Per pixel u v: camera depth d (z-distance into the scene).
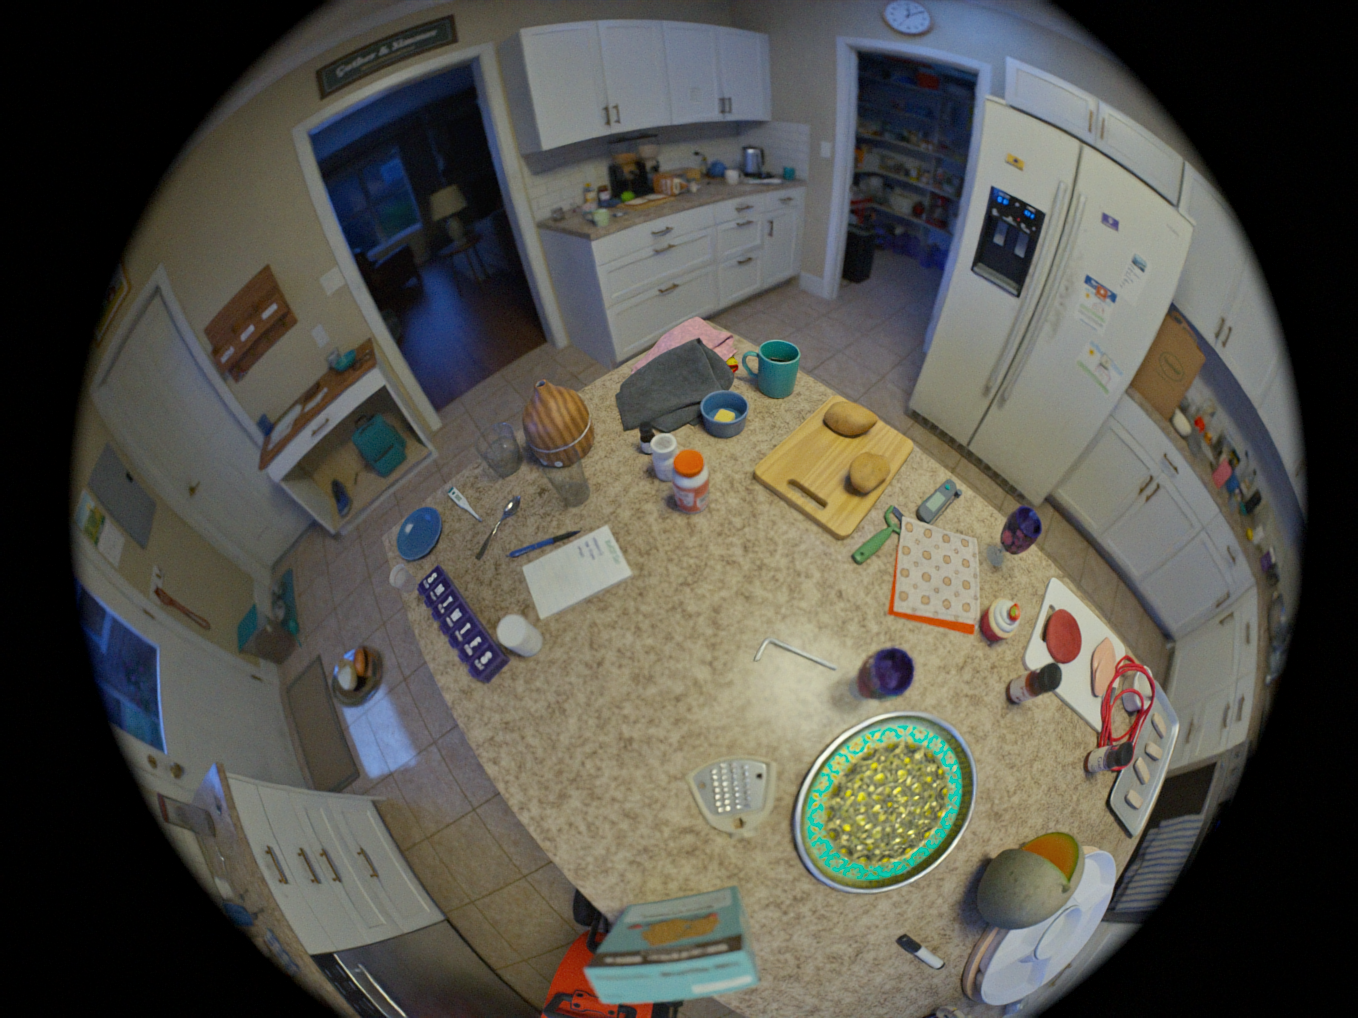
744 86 1.547
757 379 0.856
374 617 1.545
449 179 3.824
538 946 0.732
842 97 1.384
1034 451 1.391
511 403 2.281
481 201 4.730
